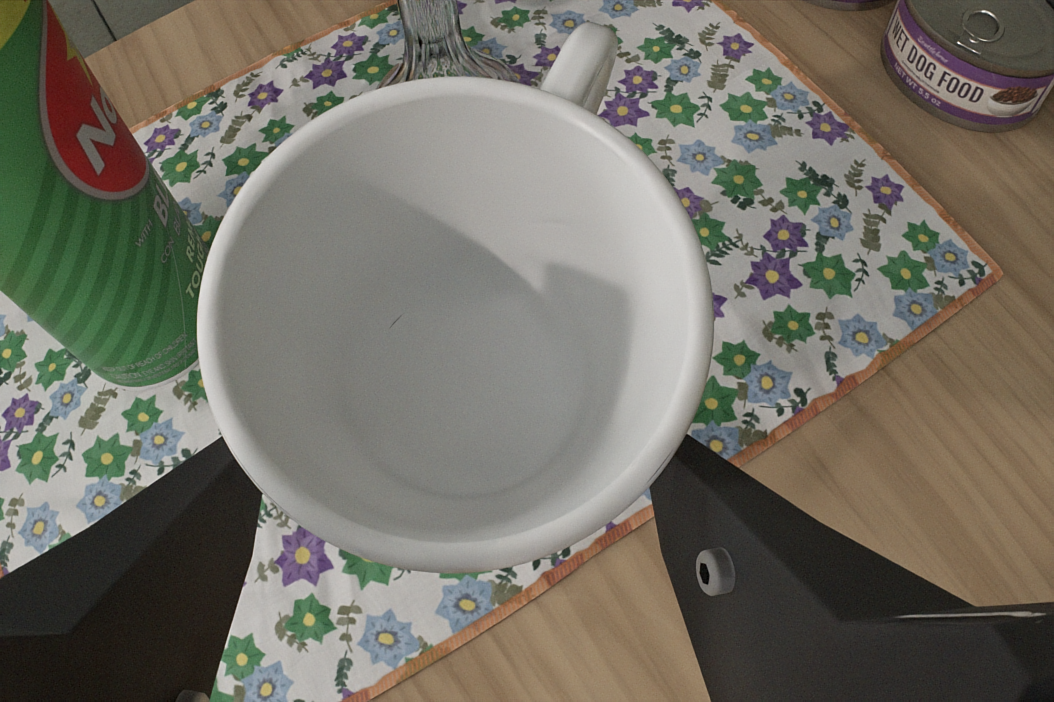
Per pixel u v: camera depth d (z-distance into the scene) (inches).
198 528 3.72
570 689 9.09
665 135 12.92
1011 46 12.03
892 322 11.19
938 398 10.64
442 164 5.06
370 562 9.84
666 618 9.44
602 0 14.59
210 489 3.85
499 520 4.49
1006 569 9.48
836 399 10.66
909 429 10.45
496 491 5.59
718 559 3.80
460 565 3.77
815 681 3.08
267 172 4.25
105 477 10.45
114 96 14.06
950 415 10.51
